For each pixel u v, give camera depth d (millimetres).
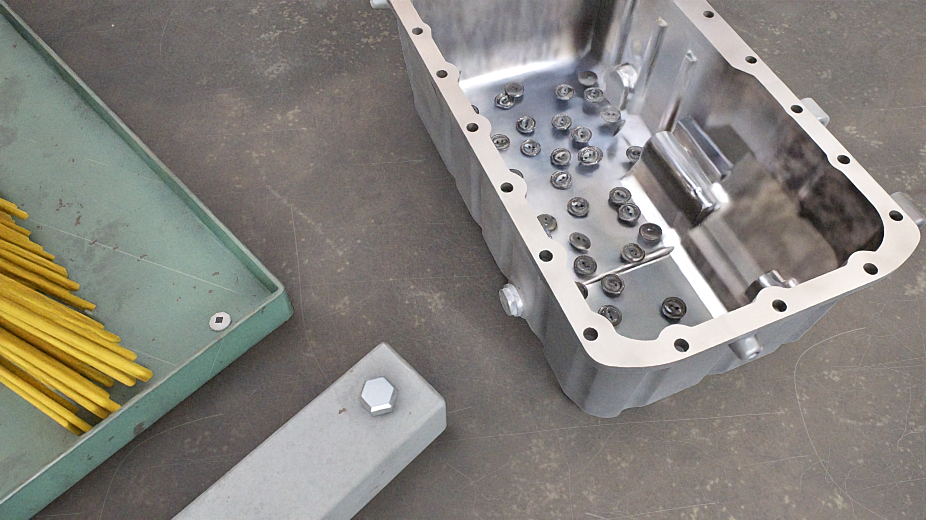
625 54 604
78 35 687
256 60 670
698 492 452
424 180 591
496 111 628
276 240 556
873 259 397
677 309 519
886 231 408
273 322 501
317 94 645
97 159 590
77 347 429
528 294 469
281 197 580
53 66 647
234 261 536
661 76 565
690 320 514
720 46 494
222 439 468
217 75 658
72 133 606
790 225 480
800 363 502
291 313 512
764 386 492
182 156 603
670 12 529
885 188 590
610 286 521
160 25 696
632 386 412
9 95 631
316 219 568
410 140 615
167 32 691
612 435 472
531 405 483
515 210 414
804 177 464
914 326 519
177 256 538
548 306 454
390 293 531
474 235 560
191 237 548
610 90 622
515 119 623
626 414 480
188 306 514
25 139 602
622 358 363
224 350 478
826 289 386
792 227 478
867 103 644
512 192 422
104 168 585
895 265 395
